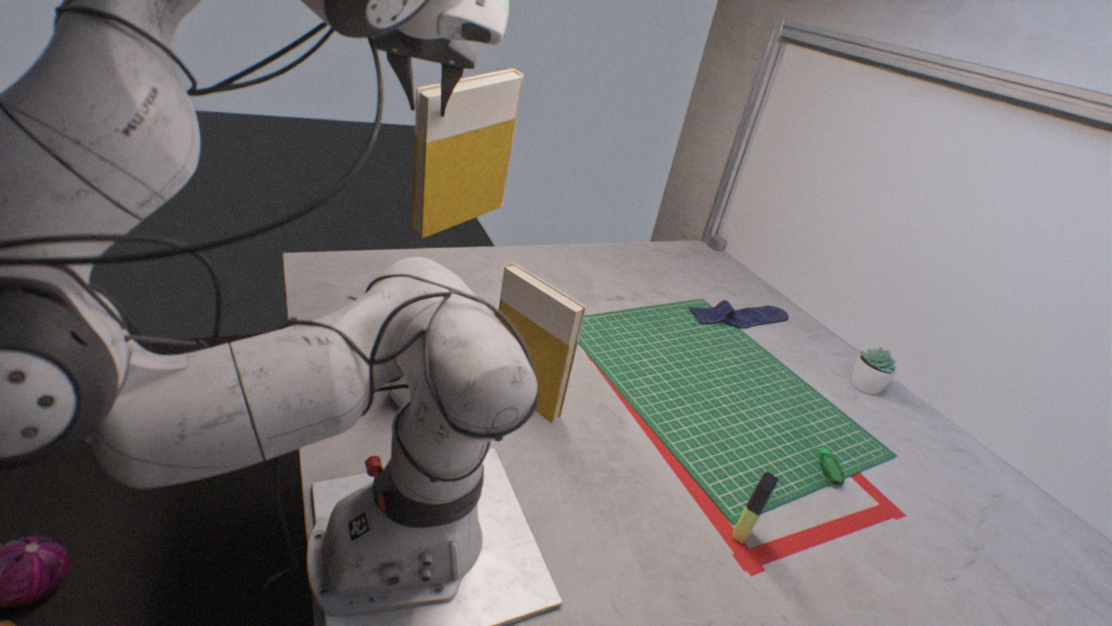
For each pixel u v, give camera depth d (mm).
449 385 511
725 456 1033
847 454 1099
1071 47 1106
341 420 514
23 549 1415
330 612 669
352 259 1399
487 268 1482
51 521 1662
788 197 1618
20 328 348
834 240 1494
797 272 1610
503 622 702
